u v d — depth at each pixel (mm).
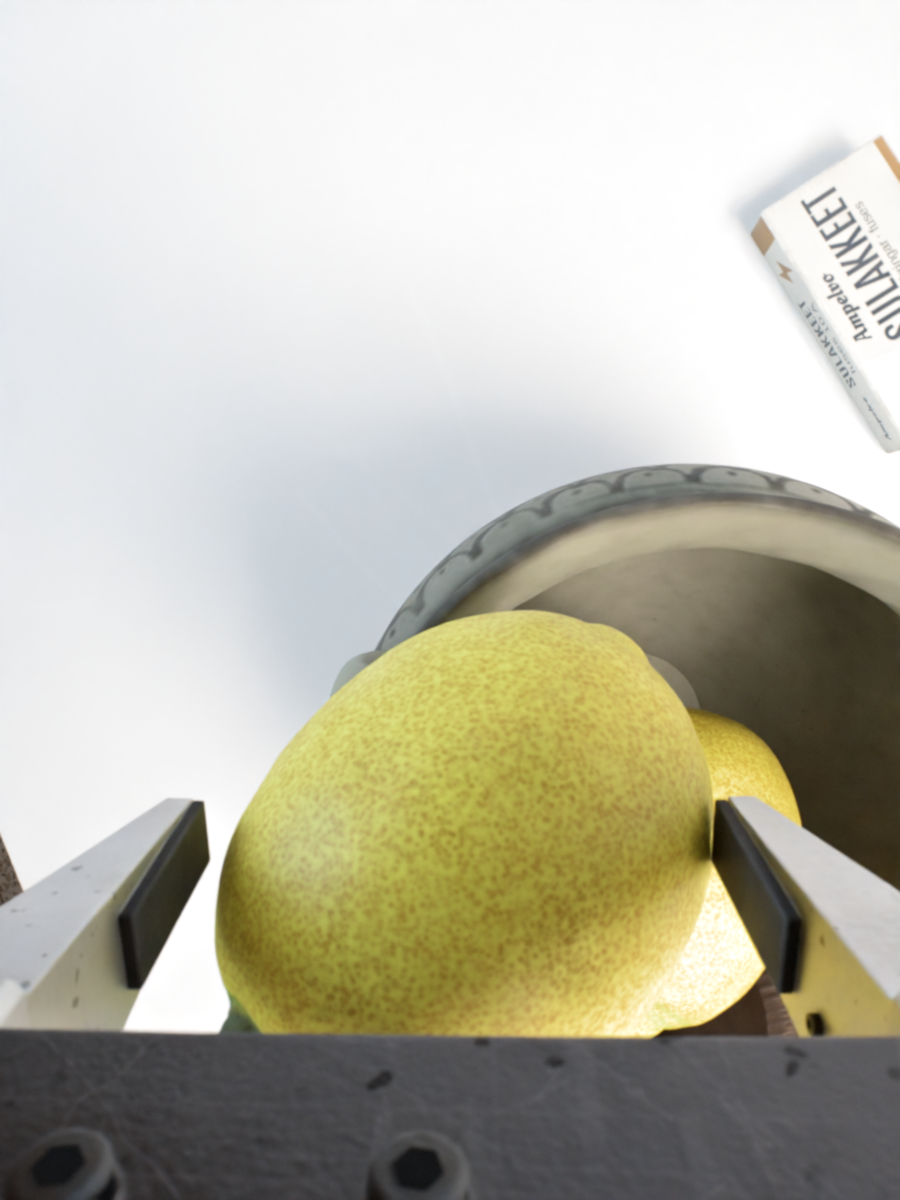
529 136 398
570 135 395
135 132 430
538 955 114
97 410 446
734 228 386
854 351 358
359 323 419
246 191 423
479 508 416
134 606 452
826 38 373
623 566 353
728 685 382
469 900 113
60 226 441
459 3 398
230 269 428
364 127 410
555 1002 115
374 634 431
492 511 415
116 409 444
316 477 429
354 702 139
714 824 136
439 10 400
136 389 441
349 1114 56
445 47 401
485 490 415
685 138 386
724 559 334
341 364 422
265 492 434
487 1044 62
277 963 119
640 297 395
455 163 405
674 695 145
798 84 376
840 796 340
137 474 445
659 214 391
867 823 328
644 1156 52
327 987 115
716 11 379
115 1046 62
